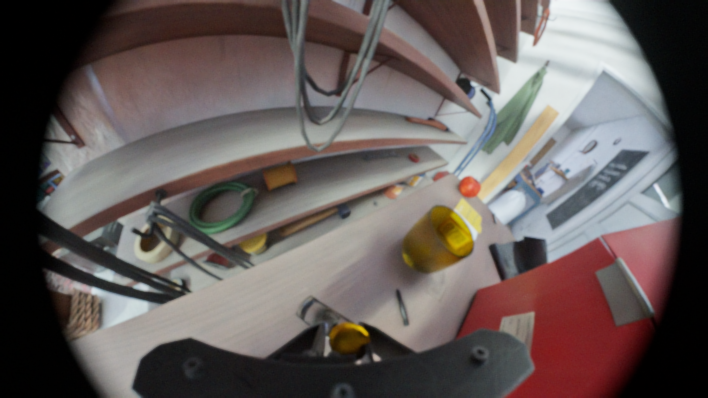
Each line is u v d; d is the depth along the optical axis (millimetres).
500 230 343
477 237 287
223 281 119
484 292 170
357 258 190
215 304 101
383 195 699
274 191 317
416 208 288
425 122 475
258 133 169
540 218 1208
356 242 205
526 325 71
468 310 169
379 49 147
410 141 321
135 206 62
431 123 502
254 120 194
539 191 1377
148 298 86
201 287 254
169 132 124
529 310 80
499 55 317
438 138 411
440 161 738
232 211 252
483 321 123
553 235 825
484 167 1236
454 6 110
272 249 402
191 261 114
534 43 167
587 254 52
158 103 94
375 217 244
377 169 487
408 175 521
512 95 751
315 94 285
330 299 148
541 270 100
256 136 163
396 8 177
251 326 103
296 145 169
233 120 183
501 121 914
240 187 279
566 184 905
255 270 141
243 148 141
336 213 559
